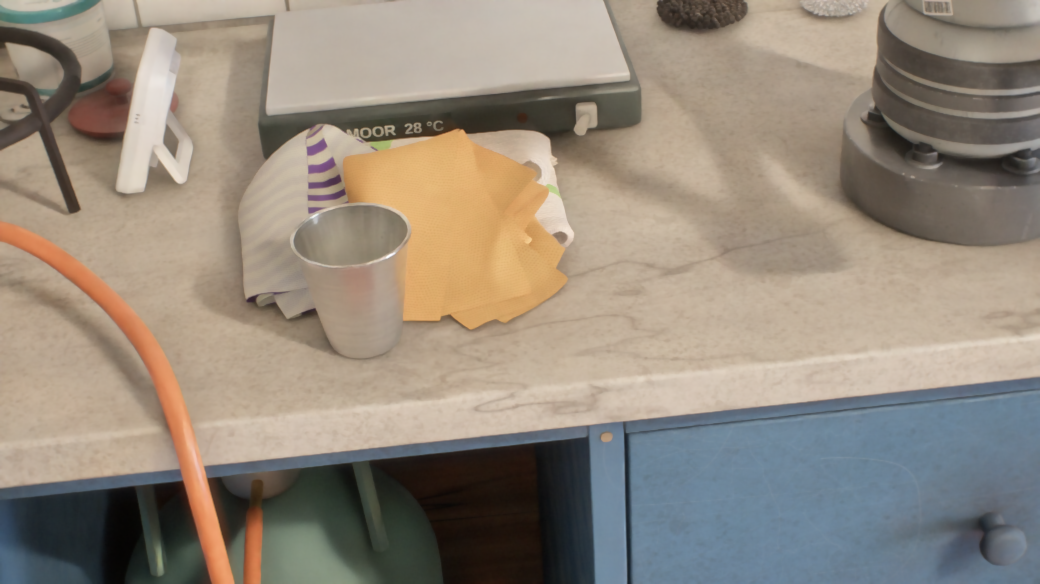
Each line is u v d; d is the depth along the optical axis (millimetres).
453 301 971
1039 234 1001
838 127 1153
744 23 1323
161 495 1685
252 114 1231
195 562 1297
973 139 976
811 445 984
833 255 1005
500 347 940
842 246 1013
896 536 1040
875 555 1049
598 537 1012
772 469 992
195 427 894
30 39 1180
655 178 1105
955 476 1013
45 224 1101
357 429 906
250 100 1253
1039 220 994
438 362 930
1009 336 919
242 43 1350
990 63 948
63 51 1149
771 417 971
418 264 985
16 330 987
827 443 984
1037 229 998
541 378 911
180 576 1301
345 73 1170
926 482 1013
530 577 1816
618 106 1149
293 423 899
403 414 903
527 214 1011
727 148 1136
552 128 1154
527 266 992
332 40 1224
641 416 923
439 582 1384
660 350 927
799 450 985
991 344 917
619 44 1204
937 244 1008
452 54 1188
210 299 1005
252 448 907
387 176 1008
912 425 982
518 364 924
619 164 1125
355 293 895
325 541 1299
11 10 1229
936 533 1042
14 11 1222
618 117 1154
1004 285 964
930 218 1001
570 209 1075
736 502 1006
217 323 980
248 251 1021
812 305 958
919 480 1011
